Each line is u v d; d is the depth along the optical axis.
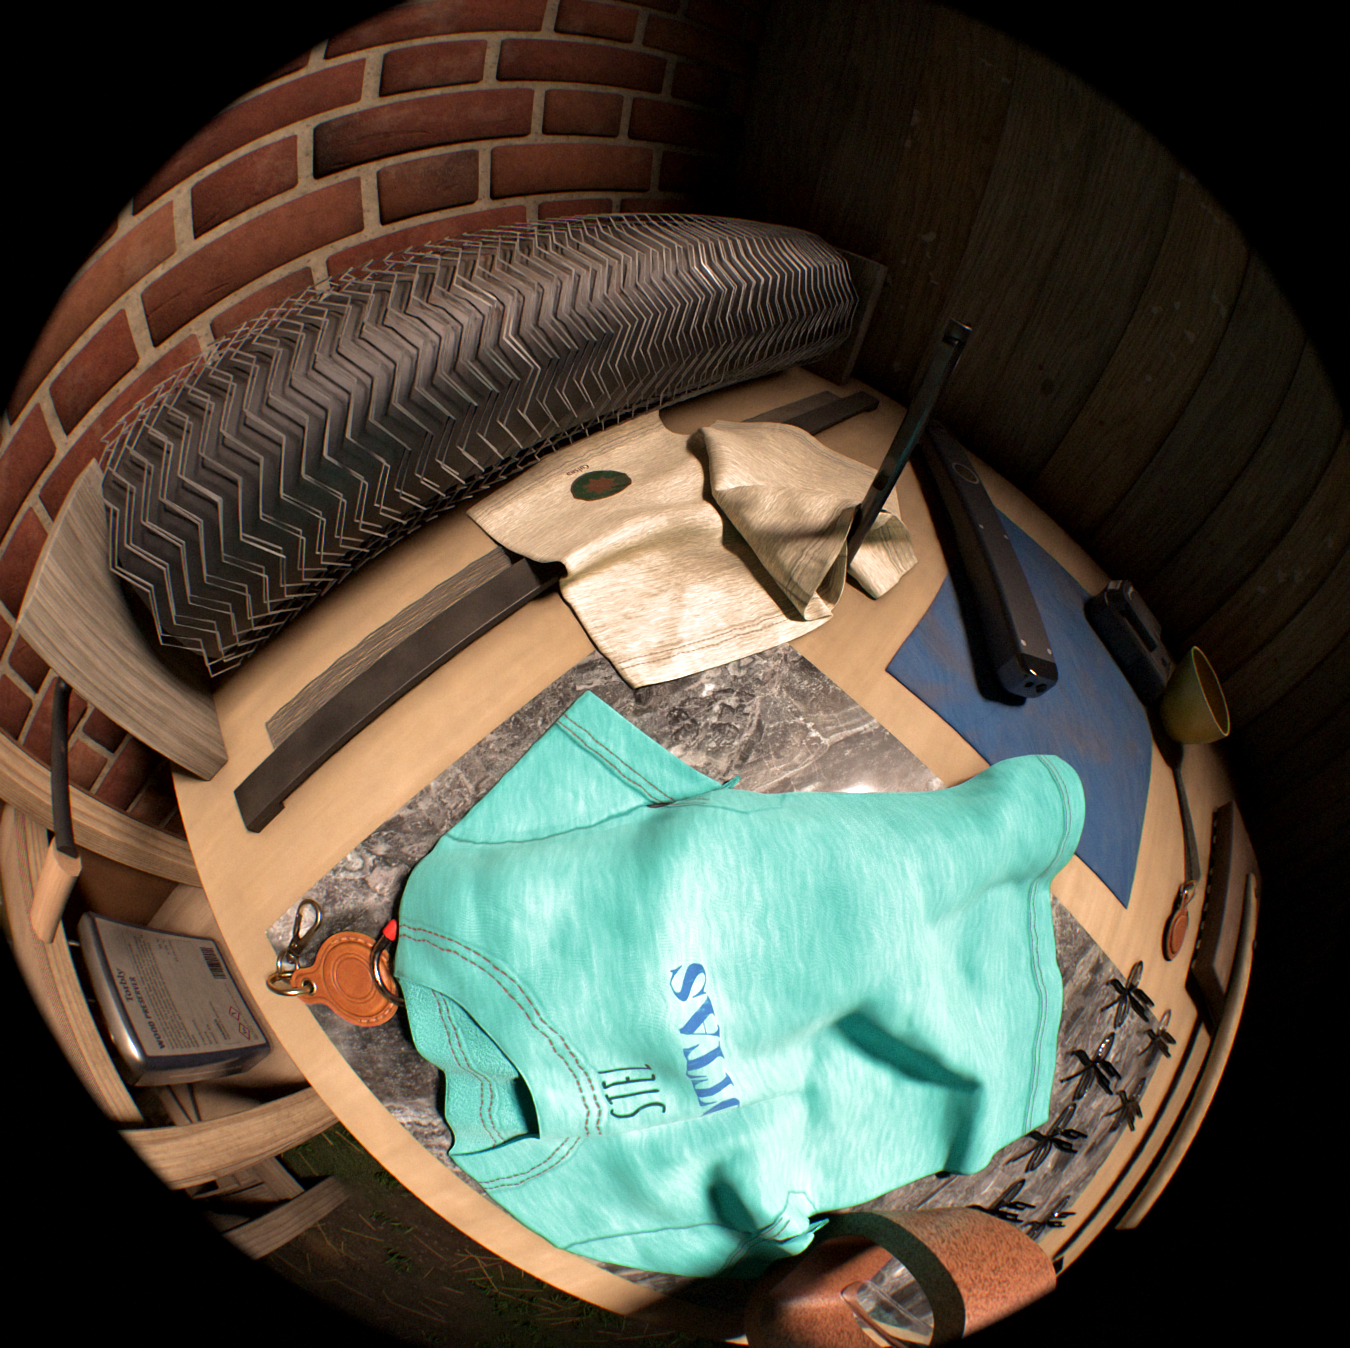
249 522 0.128
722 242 0.231
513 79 0.112
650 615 0.249
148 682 0.115
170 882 0.299
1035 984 0.156
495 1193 0.091
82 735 0.164
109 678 0.082
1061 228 0.163
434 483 0.204
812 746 0.224
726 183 0.363
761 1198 0.090
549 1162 0.106
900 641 0.266
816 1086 0.133
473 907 0.138
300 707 0.196
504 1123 0.106
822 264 0.285
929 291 0.344
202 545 0.110
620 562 0.261
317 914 0.146
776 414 0.390
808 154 0.278
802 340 0.349
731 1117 0.123
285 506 0.139
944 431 0.376
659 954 0.129
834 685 0.243
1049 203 0.147
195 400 0.088
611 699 0.224
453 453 0.201
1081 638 0.301
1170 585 0.307
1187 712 0.228
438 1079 0.123
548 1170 0.104
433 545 0.263
